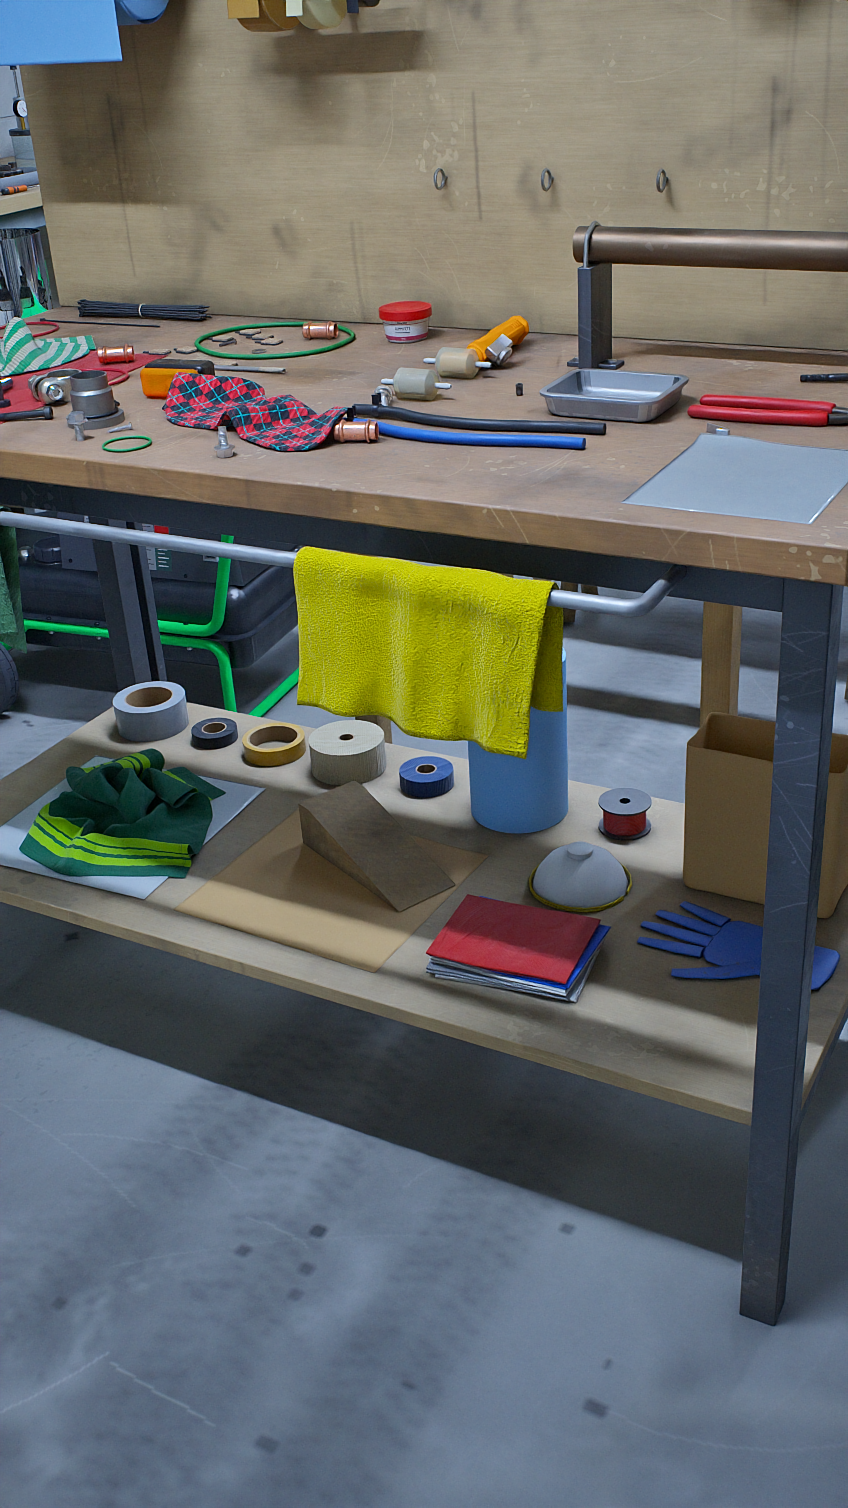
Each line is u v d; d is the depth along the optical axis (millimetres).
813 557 1110
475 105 1697
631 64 1594
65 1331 1607
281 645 3234
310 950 1736
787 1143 1435
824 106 1520
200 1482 1435
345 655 1298
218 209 1925
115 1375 1552
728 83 1555
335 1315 1606
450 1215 1726
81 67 1927
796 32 1501
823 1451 1426
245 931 1778
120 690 2368
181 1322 1610
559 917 1712
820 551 1106
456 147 1731
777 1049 1389
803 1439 1438
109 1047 2037
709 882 1786
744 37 1527
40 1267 1691
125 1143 1866
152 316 1996
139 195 1974
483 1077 1938
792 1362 1518
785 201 1581
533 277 1758
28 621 2890
